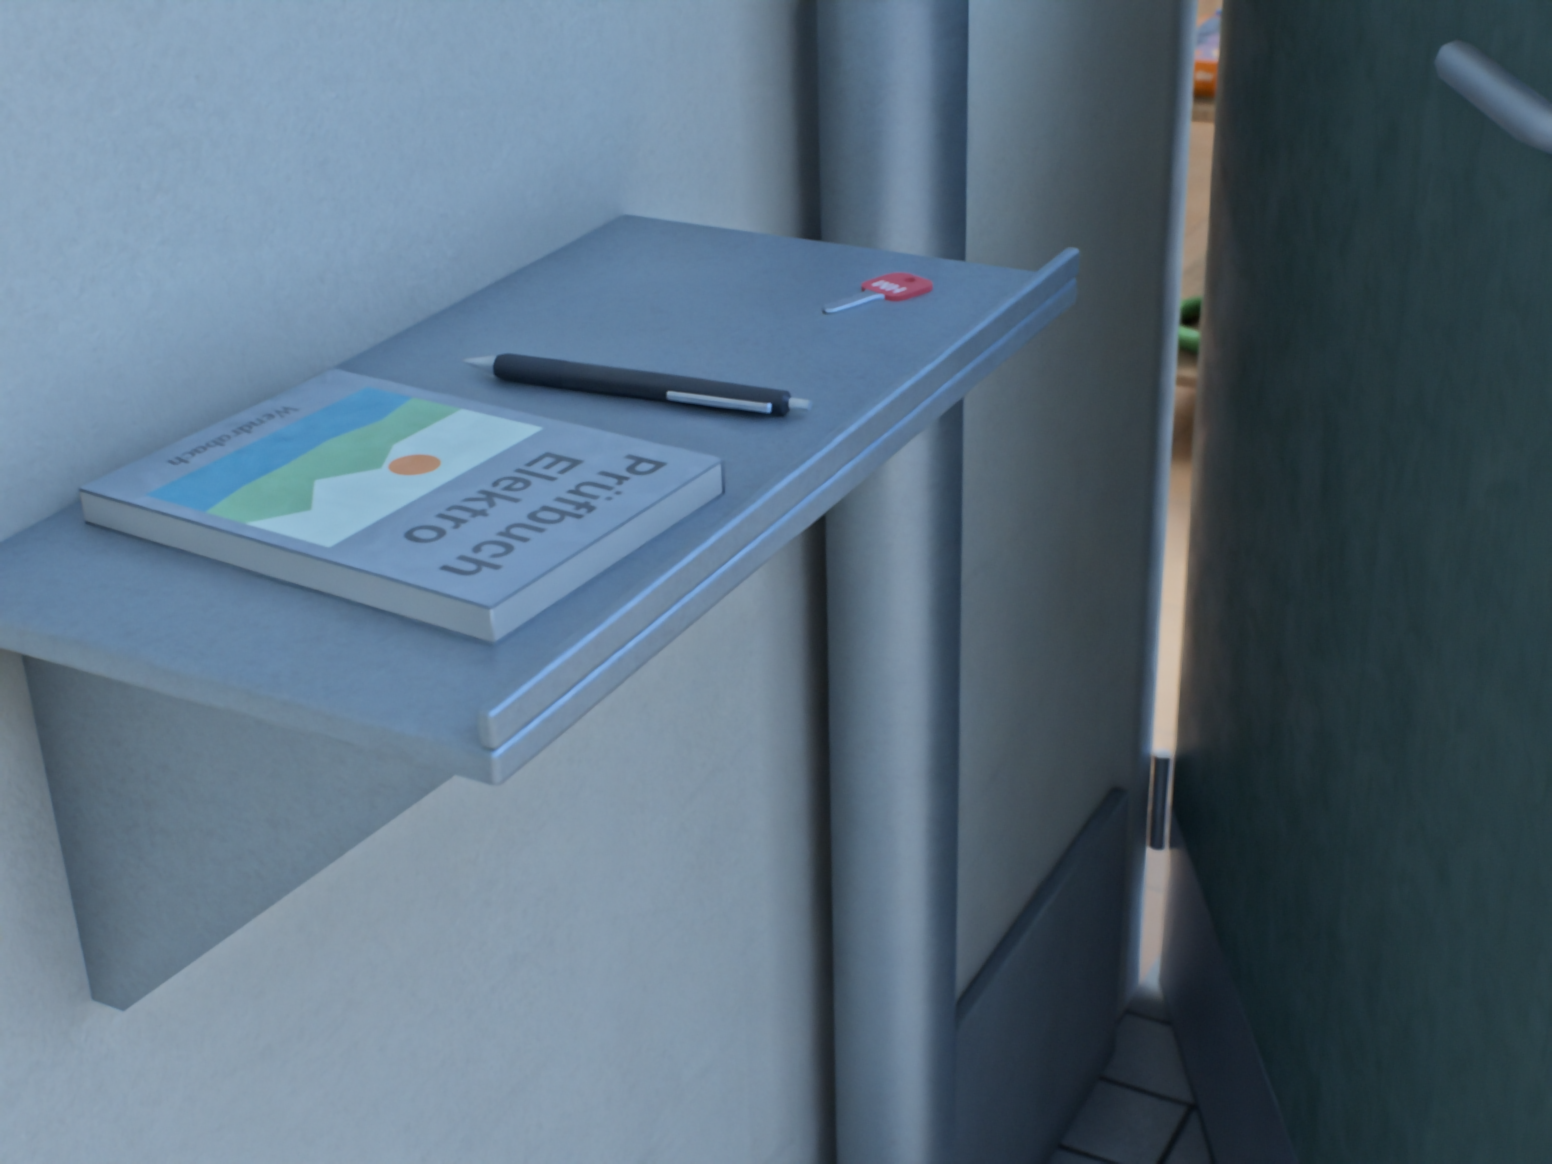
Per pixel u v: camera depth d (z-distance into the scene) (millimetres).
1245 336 1628
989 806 1603
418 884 955
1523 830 1083
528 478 703
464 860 984
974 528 1468
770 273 915
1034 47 1398
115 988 773
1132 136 1598
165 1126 833
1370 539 1326
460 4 861
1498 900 1123
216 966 842
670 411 783
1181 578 2846
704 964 1227
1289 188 1485
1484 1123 1157
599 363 827
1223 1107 1801
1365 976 1372
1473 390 1132
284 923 875
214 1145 862
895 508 1173
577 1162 1137
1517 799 1090
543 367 803
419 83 848
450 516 678
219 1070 856
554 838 1052
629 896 1132
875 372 811
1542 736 1052
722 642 1170
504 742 581
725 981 1256
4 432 695
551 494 691
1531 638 1062
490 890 1009
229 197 766
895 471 1163
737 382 806
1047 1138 1853
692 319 868
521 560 649
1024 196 1432
